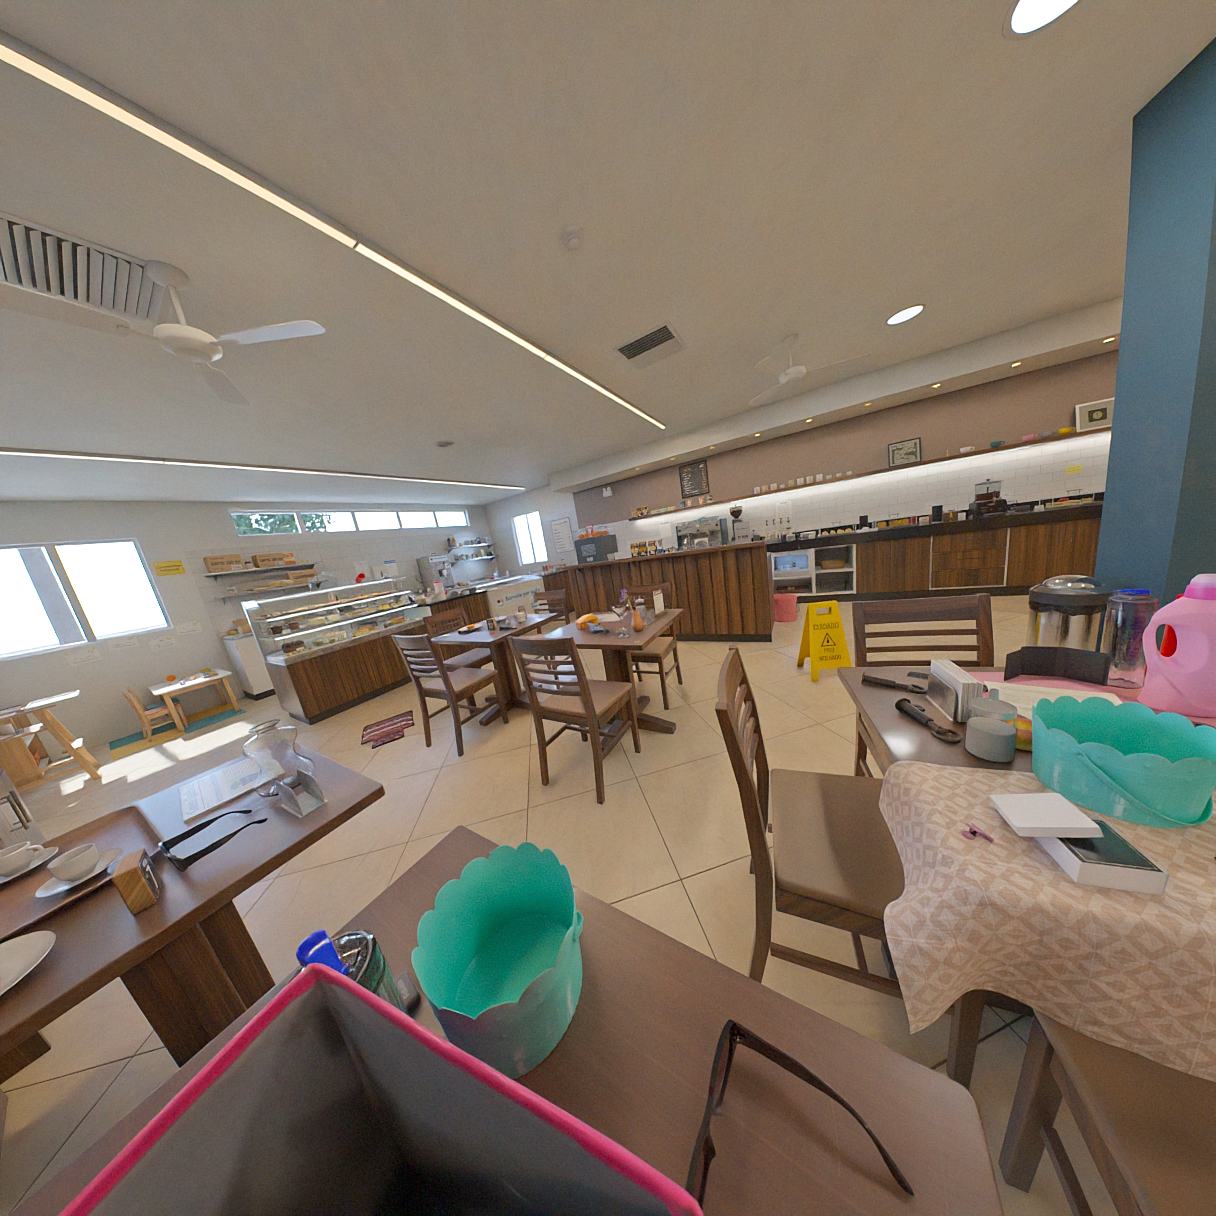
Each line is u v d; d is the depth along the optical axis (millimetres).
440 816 1762
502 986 414
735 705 940
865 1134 271
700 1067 325
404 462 4240
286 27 793
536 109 1049
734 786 1640
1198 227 1147
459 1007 400
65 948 545
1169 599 1392
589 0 835
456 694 2288
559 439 4354
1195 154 1118
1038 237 1923
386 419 3016
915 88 1119
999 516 3483
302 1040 215
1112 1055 435
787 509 5024
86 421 2227
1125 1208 355
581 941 453
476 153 1144
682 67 996
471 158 1157
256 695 4345
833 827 858
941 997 438
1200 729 473
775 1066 317
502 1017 310
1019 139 1331
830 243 1787
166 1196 159
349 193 1198
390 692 3837
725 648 3501
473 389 2756
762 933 802
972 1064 650
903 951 452
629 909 1165
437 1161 221
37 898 656
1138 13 945
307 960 262
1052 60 1064
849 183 1453
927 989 436
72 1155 763
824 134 1239
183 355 1406
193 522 4275
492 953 454
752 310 2286
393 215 1304
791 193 1468
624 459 5420
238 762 1115
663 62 979
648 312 2147
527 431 3891
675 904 1156
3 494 3045
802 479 4718
